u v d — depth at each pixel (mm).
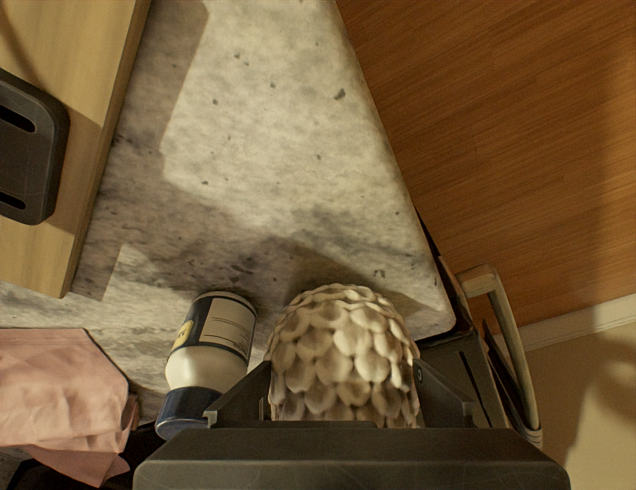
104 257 209
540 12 862
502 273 1479
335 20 136
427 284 233
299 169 174
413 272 225
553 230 1331
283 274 223
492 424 372
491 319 1691
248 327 220
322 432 86
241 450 76
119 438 313
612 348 1484
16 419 274
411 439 80
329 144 166
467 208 1249
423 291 238
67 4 118
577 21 877
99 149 153
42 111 132
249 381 134
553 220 1298
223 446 79
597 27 886
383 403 151
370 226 200
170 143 163
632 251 1418
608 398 1360
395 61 924
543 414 1426
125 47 127
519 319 1698
